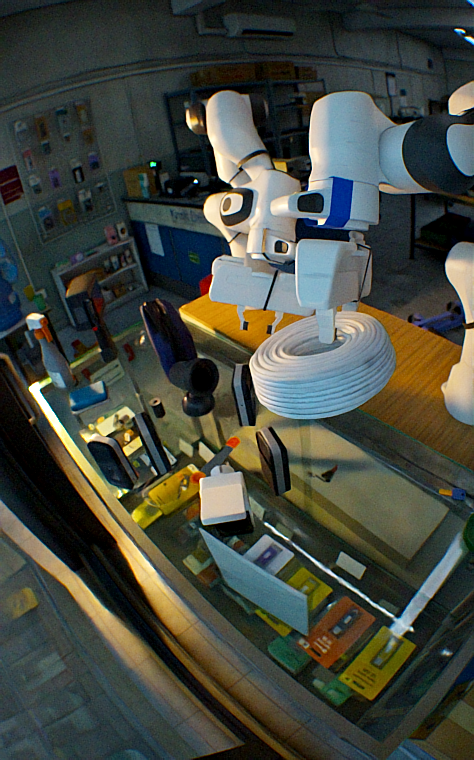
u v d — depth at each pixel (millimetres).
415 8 2888
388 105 5121
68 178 2805
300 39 3522
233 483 562
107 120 2764
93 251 3127
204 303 1419
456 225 3287
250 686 1115
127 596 1345
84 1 1941
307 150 4451
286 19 3041
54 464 1301
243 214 724
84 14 2029
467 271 661
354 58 4199
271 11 3076
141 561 1590
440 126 328
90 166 2846
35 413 1255
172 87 2974
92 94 2543
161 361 941
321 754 855
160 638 1200
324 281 395
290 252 667
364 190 407
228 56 3131
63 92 2368
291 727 962
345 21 3690
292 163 1837
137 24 2381
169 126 3176
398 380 968
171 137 3250
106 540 1626
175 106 3103
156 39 2584
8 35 1740
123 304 3511
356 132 382
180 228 2846
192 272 3068
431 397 904
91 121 2649
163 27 2544
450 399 855
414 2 2693
